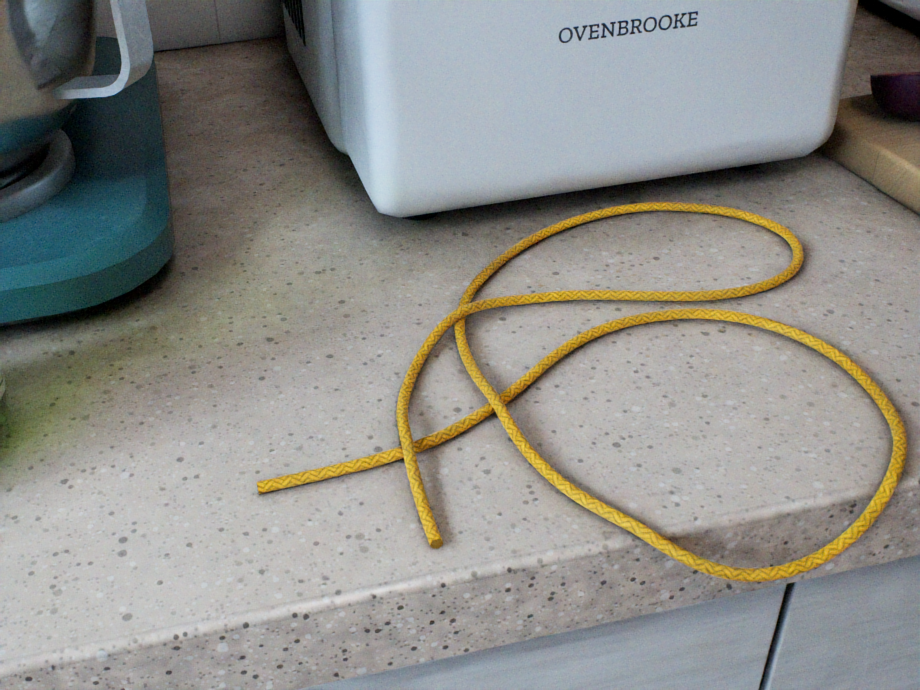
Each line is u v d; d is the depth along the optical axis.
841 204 0.524
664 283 0.470
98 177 0.517
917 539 0.372
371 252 0.510
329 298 0.476
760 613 0.408
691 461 0.368
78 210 0.487
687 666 0.419
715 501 0.351
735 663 0.425
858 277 0.465
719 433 0.380
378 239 0.521
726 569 0.335
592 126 0.491
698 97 0.495
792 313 0.444
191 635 0.319
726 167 0.531
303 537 0.348
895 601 0.424
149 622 0.321
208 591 0.330
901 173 0.513
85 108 0.600
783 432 0.379
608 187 0.555
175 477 0.377
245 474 0.376
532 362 0.425
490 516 0.351
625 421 0.389
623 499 0.354
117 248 0.458
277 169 0.599
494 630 0.349
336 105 0.566
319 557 0.340
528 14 0.455
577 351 0.429
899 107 0.539
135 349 0.450
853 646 0.437
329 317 0.462
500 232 0.520
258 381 0.424
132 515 0.362
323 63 0.564
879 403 0.385
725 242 0.498
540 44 0.464
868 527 0.344
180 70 0.755
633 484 0.360
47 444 0.398
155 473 0.380
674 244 0.499
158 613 0.324
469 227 0.526
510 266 0.491
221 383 0.425
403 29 0.447
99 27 0.773
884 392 0.395
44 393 0.426
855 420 0.382
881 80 0.541
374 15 0.445
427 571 0.332
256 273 0.499
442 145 0.480
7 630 0.321
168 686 0.329
